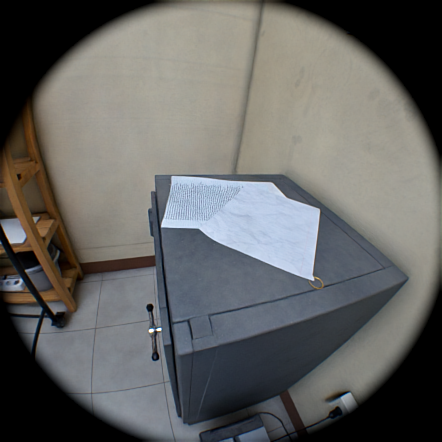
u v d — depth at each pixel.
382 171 0.391
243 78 0.871
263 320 0.254
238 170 1.099
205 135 0.980
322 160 0.549
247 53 0.811
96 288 1.184
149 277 1.311
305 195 0.593
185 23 0.681
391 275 0.348
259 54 0.781
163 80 0.788
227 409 0.631
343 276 0.335
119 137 0.867
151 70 0.753
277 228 0.429
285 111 0.677
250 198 0.528
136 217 1.131
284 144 0.704
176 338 0.224
